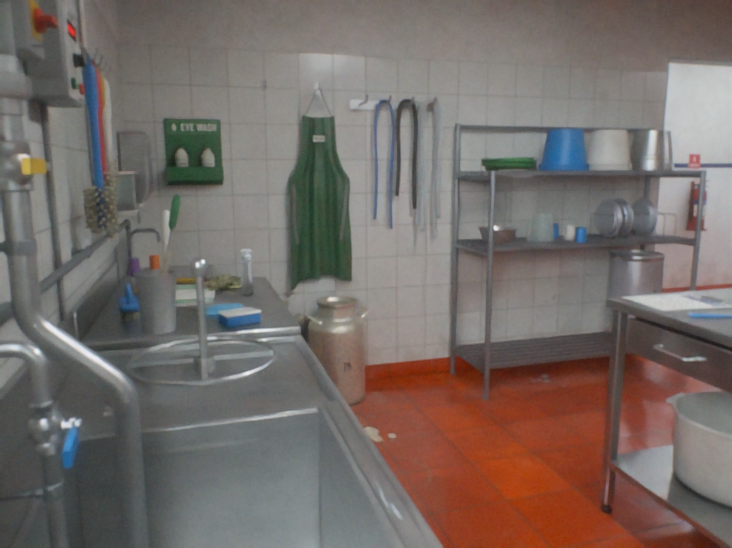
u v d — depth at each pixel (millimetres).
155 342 1606
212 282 2345
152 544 1142
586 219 4038
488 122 3714
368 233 3611
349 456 979
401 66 3497
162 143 3195
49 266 1375
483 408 3308
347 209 3476
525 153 3823
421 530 771
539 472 2603
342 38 3373
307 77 3354
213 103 3234
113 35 2827
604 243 3527
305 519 1226
